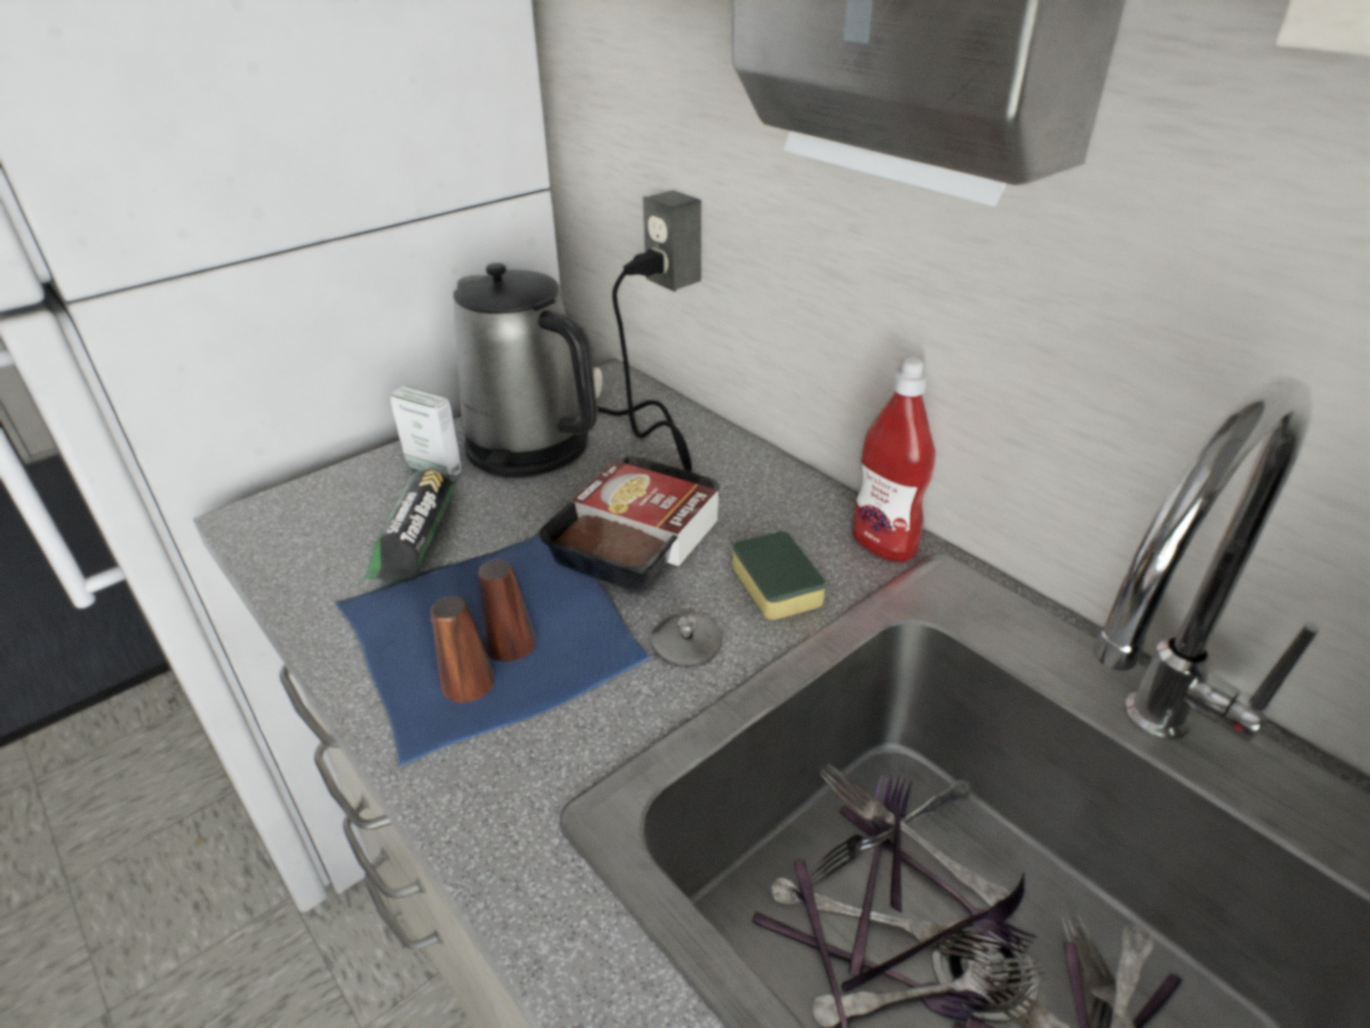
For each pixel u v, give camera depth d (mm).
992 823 876
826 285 960
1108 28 623
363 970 1492
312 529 996
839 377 1001
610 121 1131
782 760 829
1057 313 767
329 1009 1442
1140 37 633
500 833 680
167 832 1710
